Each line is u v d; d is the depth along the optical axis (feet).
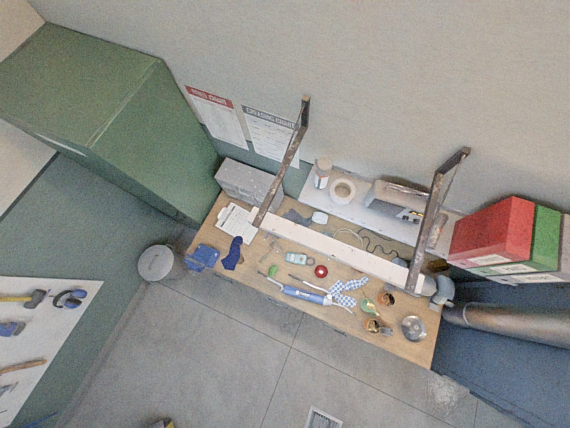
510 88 1.768
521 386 3.621
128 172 3.212
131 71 2.992
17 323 4.330
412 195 3.078
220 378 7.070
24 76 2.987
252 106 3.214
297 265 5.231
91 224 5.206
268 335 7.429
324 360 7.187
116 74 2.978
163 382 7.056
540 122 1.899
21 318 4.513
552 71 1.578
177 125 3.732
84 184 4.738
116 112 2.783
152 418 6.773
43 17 3.318
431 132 2.411
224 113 3.615
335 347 7.297
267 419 6.730
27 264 4.319
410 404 6.802
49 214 4.349
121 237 6.132
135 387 7.024
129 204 5.975
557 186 2.383
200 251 5.116
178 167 4.126
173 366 7.188
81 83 2.937
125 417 6.789
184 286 7.945
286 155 2.884
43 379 5.544
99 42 3.169
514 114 1.924
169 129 3.608
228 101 3.299
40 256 4.474
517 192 2.673
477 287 5.305
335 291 5.034
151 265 6.716
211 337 7.432
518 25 1.445
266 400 6.877
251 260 5.280
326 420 7.066
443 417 6.694
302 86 2.551
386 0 1.595
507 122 2.006
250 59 2.508
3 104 2.843
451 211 3.494
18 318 4.462
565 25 1.366
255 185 4.798
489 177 2.640
